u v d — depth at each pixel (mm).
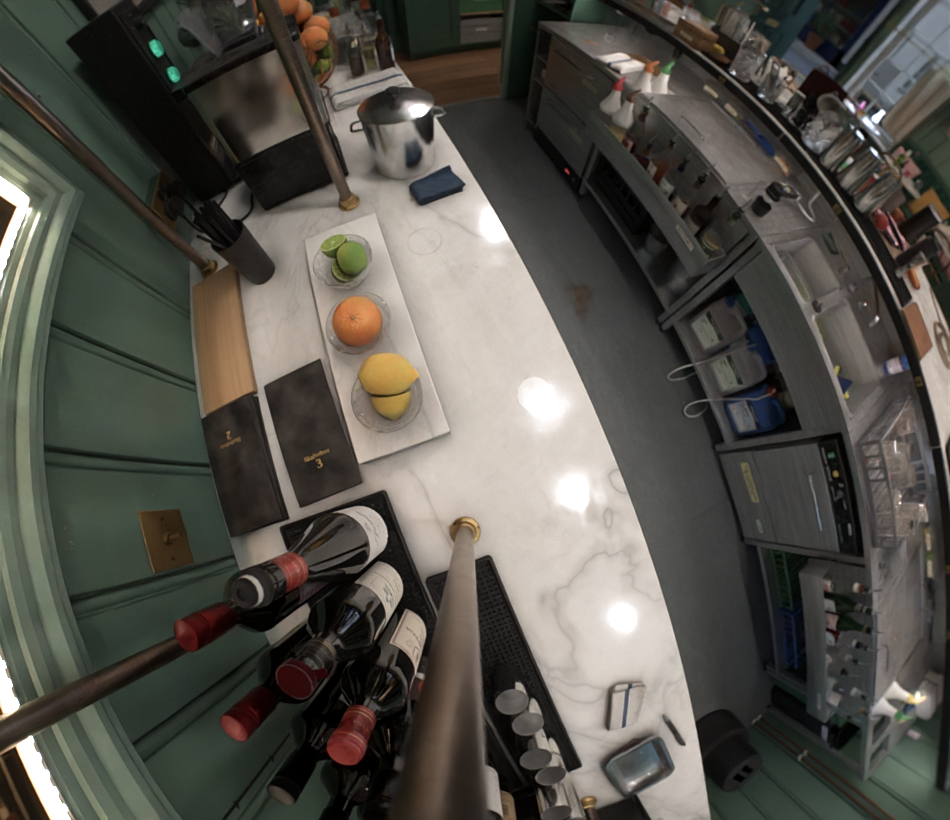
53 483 205
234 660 377
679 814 370
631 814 343
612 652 474
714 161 850
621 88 937
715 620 1316
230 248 467
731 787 757
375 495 514
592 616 488
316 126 419
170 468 429
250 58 295
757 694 1197
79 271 284
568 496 525
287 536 508
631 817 335
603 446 539
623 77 901
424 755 65
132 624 242
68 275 262
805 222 835
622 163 1139
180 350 535
